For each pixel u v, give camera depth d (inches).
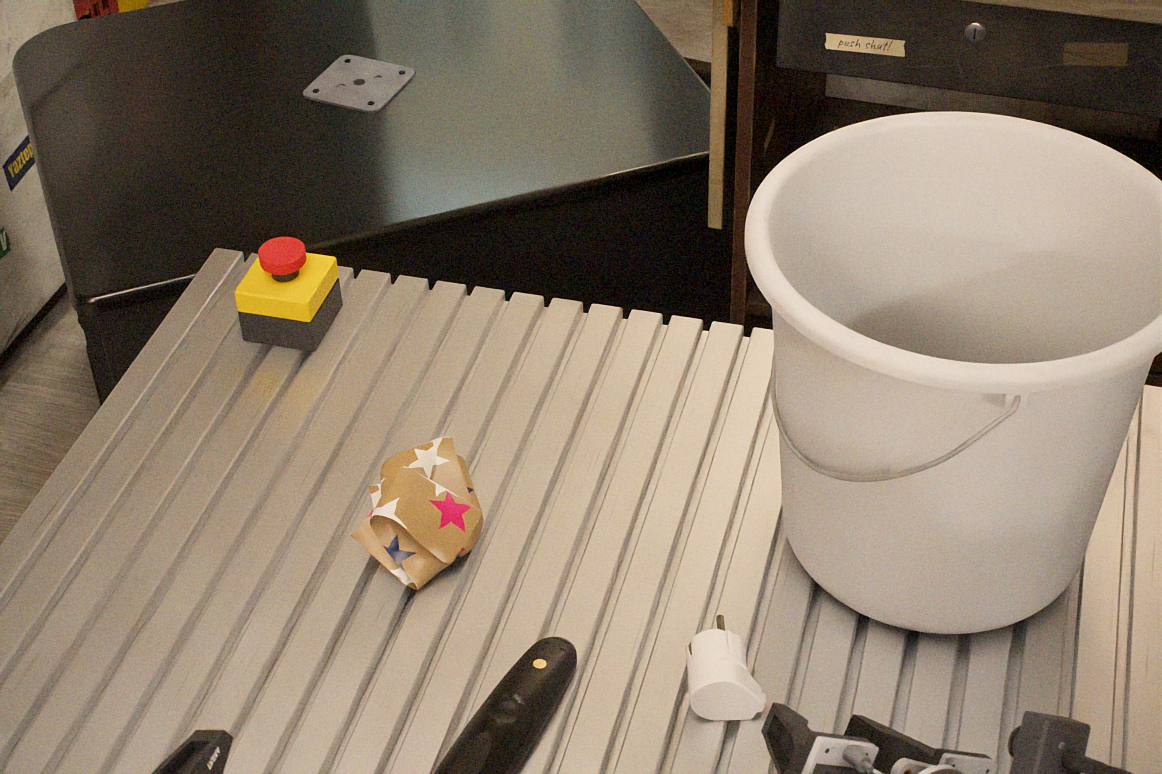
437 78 94.09
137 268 81.64
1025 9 68.72
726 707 47.06
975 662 48.77
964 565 46.93
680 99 91.88
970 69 71.02
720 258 92.63
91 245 83.12
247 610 51.17
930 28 70.43
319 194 85.94
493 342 60.03
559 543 52.66
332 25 98.78
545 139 89.25
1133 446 56.01
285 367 59.27
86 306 80.15
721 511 53.54
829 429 45.81
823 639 49.54
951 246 51.99
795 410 47.11
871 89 94.87
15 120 103.07
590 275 90.09
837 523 47.92
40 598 51.45
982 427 43.23
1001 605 48.37
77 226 84.34
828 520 48.20
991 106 93.36
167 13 100.30
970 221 51.42
